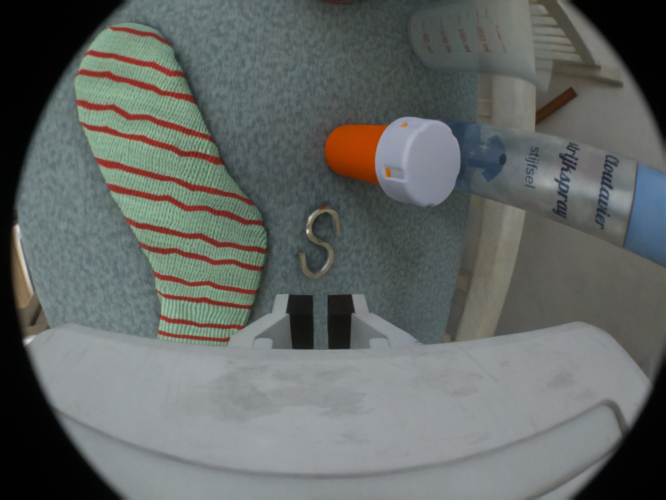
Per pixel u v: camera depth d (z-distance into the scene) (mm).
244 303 180
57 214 101
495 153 174
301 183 184
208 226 152
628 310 792
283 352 73
